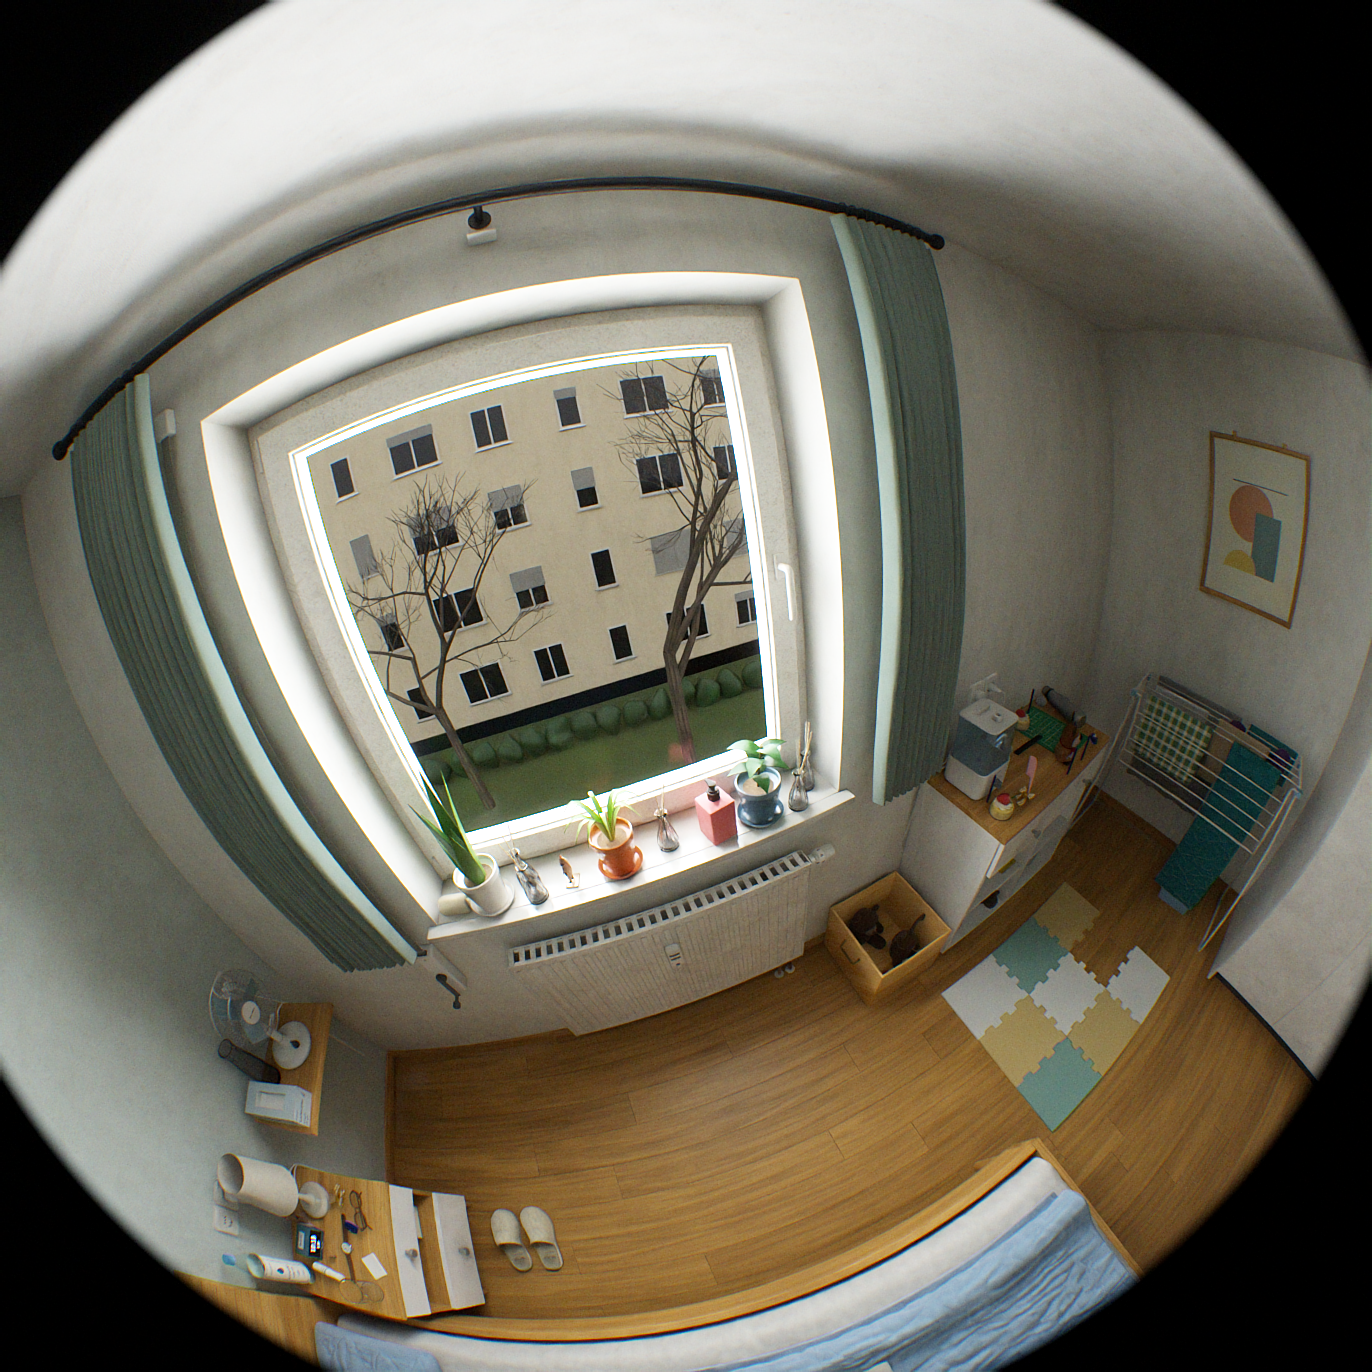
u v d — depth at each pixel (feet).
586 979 3.514
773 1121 2.999
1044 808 3.199
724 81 0.703
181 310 0.847
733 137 1.165
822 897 4.589
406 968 3.259
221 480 1.602
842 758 3.683
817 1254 1.348
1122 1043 1.830
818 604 3.372
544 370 2.390
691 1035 4.231
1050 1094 1.913
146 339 0.791
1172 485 2.854
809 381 2.461
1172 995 1.806
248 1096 1.381
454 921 3.167
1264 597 1.729
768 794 3.468
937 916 4.022
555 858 3.761
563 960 3.293
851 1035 3.737
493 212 1.435
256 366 1.355
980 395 2.717
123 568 1.112
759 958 4.206
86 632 1.289
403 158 0.834
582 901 3.271
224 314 1.091
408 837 3.298
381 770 2.985
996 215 1.408
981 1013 3.299
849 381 2.412
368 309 1.486
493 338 2.190
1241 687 2.303
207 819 1.763
